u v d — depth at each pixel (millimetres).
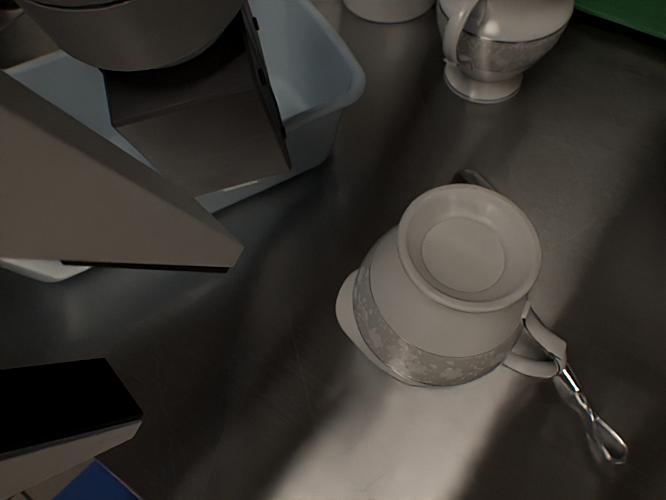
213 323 321
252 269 339
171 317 324
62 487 1130
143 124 179
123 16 138
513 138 383
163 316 325
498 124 390
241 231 353
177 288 334
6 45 453
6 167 55
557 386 295
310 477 277
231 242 91
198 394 301
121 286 336
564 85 407
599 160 370
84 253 69
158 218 75
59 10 136
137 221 73
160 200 73
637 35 430
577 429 284
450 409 291
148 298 331
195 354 312
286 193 367
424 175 370
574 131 384
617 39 429
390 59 428
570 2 342
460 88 401
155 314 326
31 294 336
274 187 370
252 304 327
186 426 292
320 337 315
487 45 339
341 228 351
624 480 271
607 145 377
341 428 289
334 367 305
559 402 291
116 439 104
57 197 61
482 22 333
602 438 281
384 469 278
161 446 287
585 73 412
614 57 419
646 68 412
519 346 307
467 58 349
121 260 75
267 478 278
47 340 320
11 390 93
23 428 88
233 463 282
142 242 76
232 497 274
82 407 99
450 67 410
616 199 354
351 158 380
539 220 348
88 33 144
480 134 386
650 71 410
